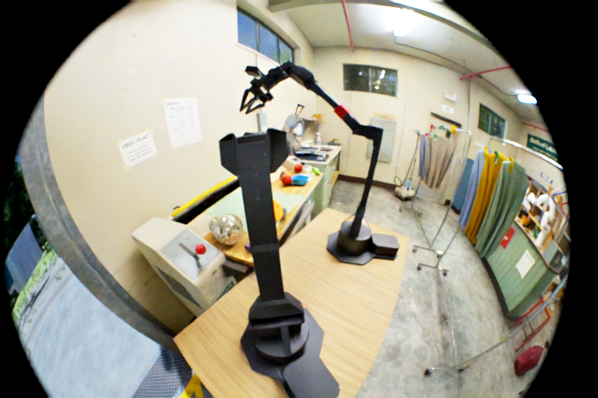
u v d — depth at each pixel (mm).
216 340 364
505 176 315
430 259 1585
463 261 1454
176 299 919
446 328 906
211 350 341
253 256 228
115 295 448
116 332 960
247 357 326
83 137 216
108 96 226
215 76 696
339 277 515
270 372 297
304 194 890
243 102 380
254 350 341
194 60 496
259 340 299
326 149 2342
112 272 494
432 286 1291
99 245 421
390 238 570
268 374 294
